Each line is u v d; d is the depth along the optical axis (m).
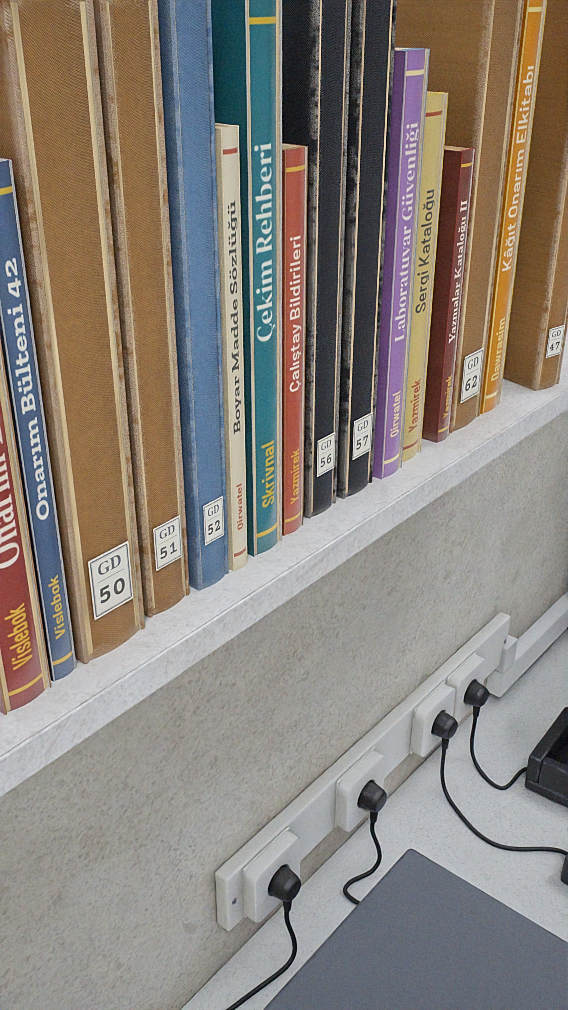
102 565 0.451
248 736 1.069
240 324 0.479
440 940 1.118
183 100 0.406
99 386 0.416
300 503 0.577
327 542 0.568
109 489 0.440
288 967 1.180
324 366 0.553
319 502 0.594
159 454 0.465
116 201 0.398
